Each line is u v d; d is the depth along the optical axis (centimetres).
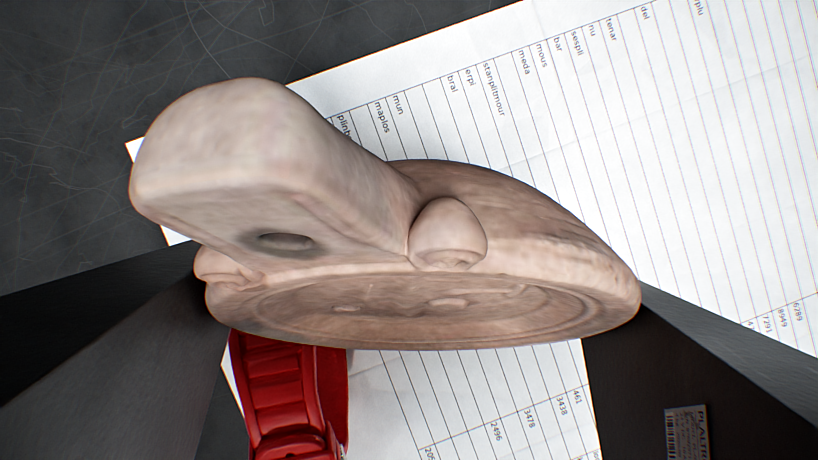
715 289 25.9
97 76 22.5
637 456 10.0
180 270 9.5
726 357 8.0
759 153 25.3
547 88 24.1
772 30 24.7
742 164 25.3
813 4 24.7
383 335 13.4
